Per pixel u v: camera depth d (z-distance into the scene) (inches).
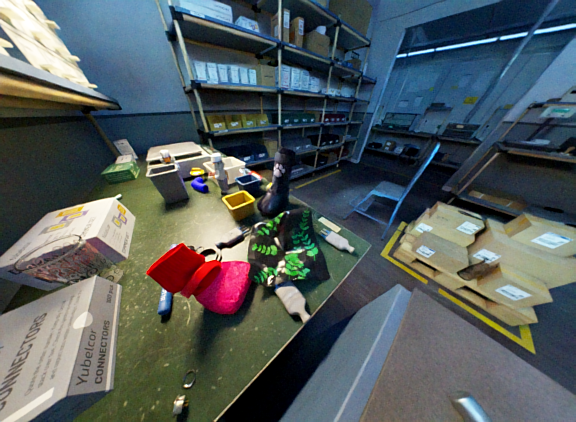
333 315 34.71
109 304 6.96
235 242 11.60
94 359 5.09
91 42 31.80
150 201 16.63
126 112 41.79
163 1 35.10
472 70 97.79
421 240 41.41
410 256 44.13
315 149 88.33
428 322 4.25
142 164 28.53
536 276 29.65
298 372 10.09
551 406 2.82
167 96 45.89
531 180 63.77
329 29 59.64
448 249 38.29
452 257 36.11
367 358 3.72
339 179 101.74
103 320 6.23
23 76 7.27
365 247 11.19
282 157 11.96
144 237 11.88
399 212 70.13
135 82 39.76
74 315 5.58
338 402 3.27
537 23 72.52
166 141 52.30
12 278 6.75
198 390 5.24
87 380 4.57
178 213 14.69
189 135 56.15
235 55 51.33
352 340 5.69
